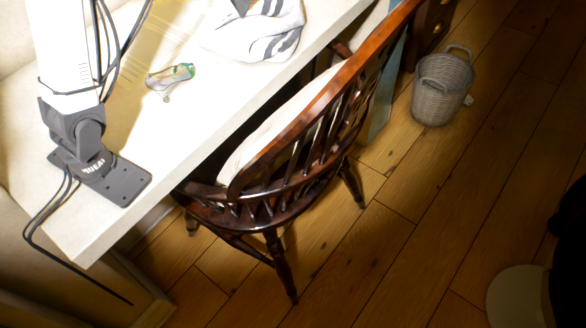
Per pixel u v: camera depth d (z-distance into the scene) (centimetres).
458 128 166.0
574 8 208.1
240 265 136.9
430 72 164.8
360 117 77.9
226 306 128.9
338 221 144.3
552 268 91.8
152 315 119.9
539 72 182.2
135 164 66.7
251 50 78.3
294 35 81.4
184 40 85.8
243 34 78.2
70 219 61.2
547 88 176.0
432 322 122.1
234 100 74.1
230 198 74.2
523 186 147.9
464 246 135.7
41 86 53.5
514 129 163.8
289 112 80.9
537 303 122.2
